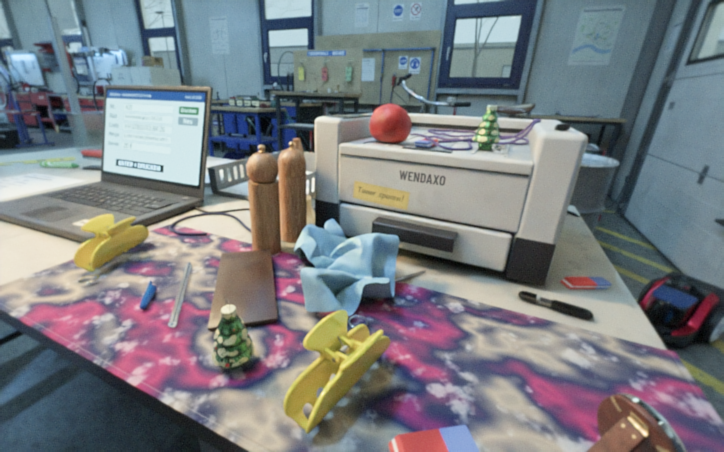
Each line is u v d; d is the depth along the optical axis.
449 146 0.480
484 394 0.272
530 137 0.541
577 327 0.357
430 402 0.263
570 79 3.939
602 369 0.301
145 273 0.435
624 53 3.663
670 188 2.373
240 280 0.406
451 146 0.492
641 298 1.605
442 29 4.218
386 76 4.677
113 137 0.781
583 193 1.519
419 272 0.454
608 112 3.889
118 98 0.767
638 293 1.835
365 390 0.272
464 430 0.233
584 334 0.346
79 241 0.515
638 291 1.855
